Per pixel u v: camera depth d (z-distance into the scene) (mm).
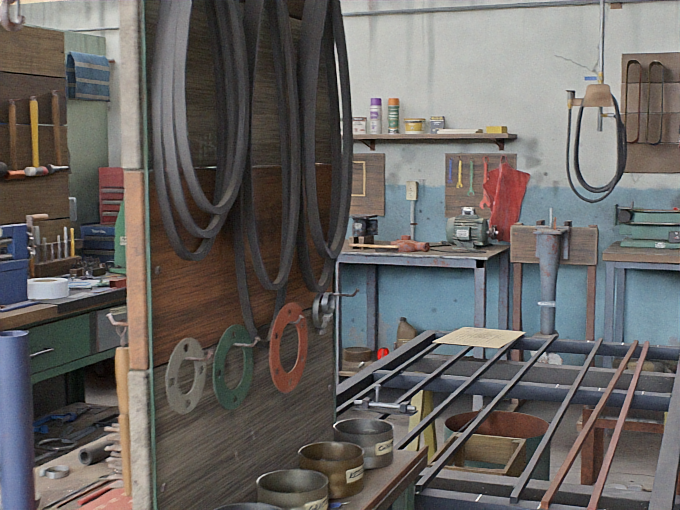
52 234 4200
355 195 5639
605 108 5117
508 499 1659
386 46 5514
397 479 1411
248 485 1313
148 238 1053
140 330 1062
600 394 2399
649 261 4497
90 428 3870
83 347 3368
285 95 1341
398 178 5572
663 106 4990
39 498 1321
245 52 1160
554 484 1695
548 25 5177
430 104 5458
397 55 5496
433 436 3101
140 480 1079
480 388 2510
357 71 5592
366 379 2568
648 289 5136
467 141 5404
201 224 1167
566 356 5332
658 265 4508
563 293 5302
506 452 3018
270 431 1372
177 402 1123
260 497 1244
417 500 1689
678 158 4990
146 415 1069
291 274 1419
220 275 1216
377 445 1474
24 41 3977
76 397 4359
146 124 1040
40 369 3155
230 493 1264
